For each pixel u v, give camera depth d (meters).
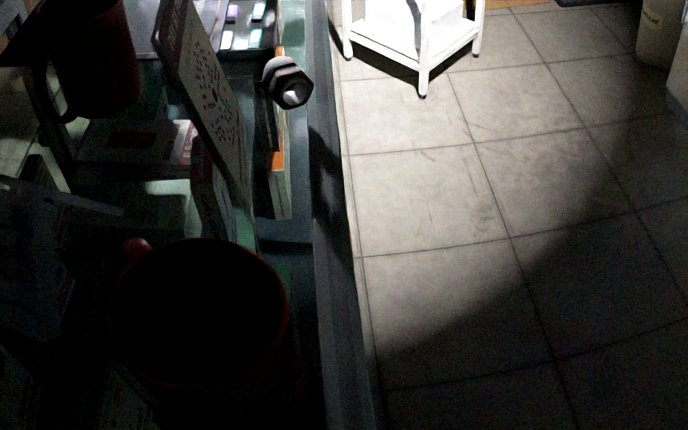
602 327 1.111
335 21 2.442
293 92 0.479
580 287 1.229
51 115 0.396
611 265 1.279
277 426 0.203
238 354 0.261
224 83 0.408
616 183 1.550
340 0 2.614
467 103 1.933
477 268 1.312
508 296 1.226
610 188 1.534
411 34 1.963
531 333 1.122
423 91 1.931
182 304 0.244
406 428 0.915
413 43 1.972
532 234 1.403
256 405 0.183
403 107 1.918
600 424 0.874
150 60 0.530
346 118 1.865
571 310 1.169
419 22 1.930
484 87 2.014
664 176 1.555
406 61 1.936
